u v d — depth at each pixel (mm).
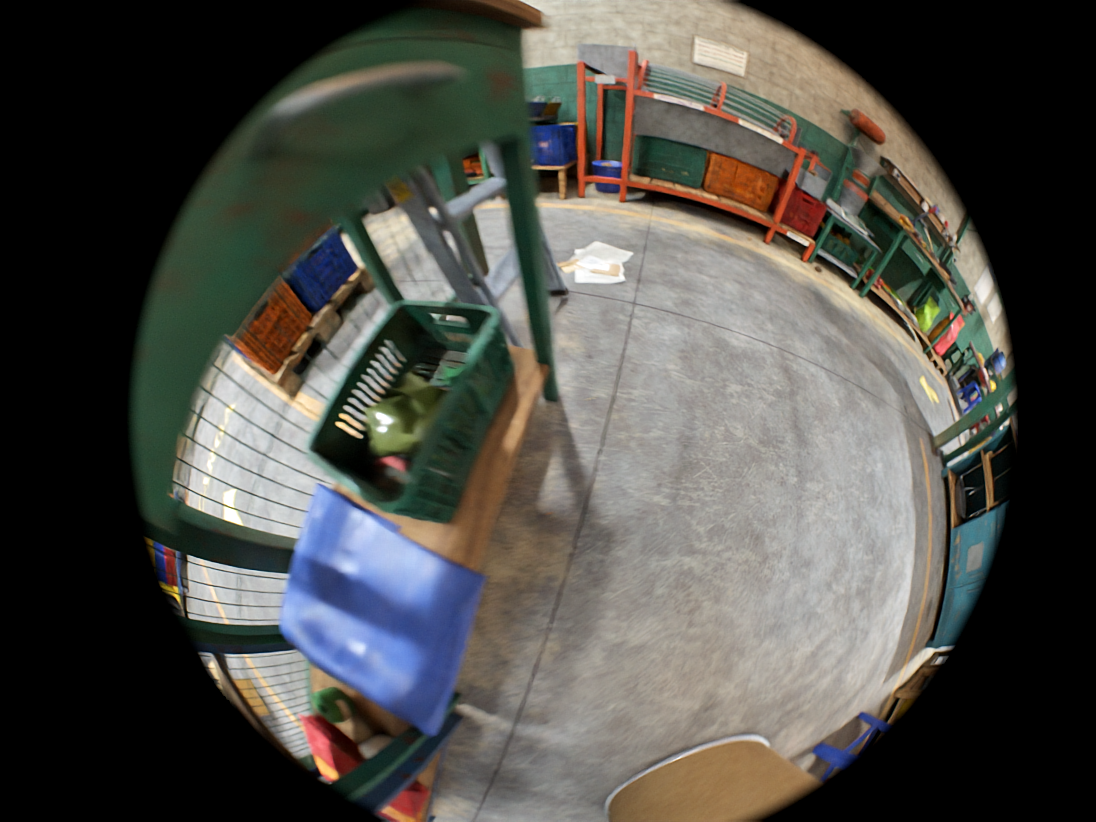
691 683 402
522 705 393
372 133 58
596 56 549
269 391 848
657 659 449
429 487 369
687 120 846
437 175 565
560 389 786
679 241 1225
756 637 439
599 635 489
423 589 384
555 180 1817
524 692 412
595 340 870
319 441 362
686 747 282
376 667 279
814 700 248
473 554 424
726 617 482
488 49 59
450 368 609
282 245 52
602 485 658
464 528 445
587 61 592
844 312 1055
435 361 601
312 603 299
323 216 66
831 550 514
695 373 808
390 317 482
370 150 66
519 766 268
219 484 571
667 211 1453
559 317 924
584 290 995
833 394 771
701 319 924
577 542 595
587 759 291
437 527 444
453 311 477
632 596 531
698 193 1253
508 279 624
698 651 447
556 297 977
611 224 1300
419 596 377
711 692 378
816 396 767
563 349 854
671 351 848
